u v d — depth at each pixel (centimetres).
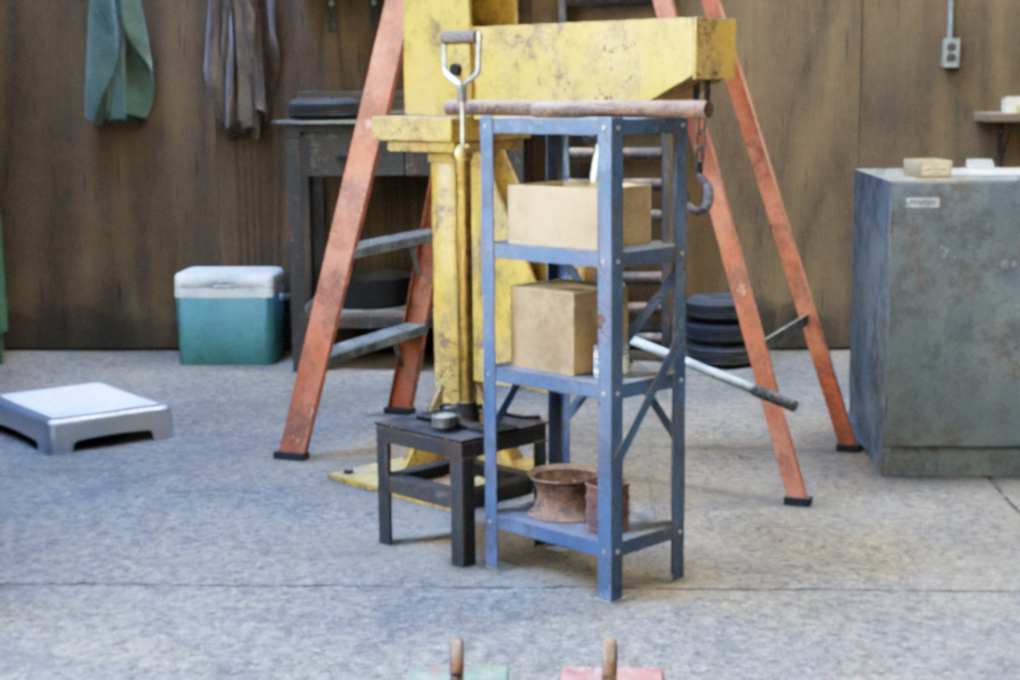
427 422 359.3
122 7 597.1
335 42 608.8
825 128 604.1
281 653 294.7
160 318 629.7
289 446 446.2
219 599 325.9
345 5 606.4
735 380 354.2
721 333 575.8
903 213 408.9
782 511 388.2
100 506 398.9
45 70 616.5
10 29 614.7
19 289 630.8
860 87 619.8
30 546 364.8
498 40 384.7
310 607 320.4
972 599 321.4
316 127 567.8
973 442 417.4
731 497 401.6
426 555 354.9
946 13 595.0
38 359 614.4
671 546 338.0
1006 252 409.1
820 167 606.5
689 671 283.8
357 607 320.1
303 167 617.1
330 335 438.4
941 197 407.7
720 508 391.4
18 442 471.5
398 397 506.9
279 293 605.0
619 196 309.6
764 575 338.2
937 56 597.7
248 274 592.6
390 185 616.4
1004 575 336.7
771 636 301.2
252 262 624.1
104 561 352.7
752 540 364.0
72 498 406.9
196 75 613.7
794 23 598.5
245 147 617.1
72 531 376.7
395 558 352.9
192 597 327.4
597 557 352.2
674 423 329.2
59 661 291.7
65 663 290.7
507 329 398.1
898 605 318.2
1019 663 286.1
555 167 347.7
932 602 319.8
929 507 390.5
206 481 423.0
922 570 340.6
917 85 599.7
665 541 331.6
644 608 317.8
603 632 304.2
